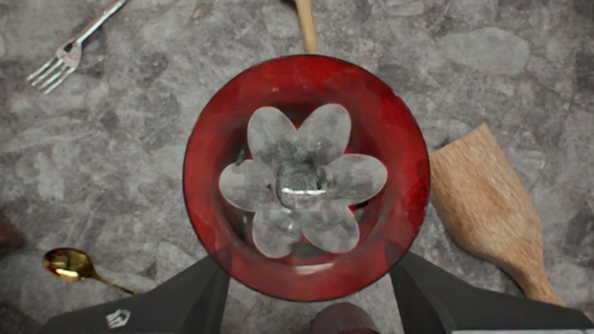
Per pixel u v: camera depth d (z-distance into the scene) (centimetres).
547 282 29.0
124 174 30.5
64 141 30.5
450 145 28.7
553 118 33.3
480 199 28.5
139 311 8.5
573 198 32.7
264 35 32.4
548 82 33.7
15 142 30.2
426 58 33.2
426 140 32.4
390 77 32.8
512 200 28.7
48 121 30.5
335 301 30.5
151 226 30.2
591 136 33.4
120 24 31.7
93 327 8.0
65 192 30.1
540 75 33.7
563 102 33.6
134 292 28.7
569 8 34.5
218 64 31.9
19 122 30.4
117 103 31.0
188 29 32.0
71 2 31.6
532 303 8.3
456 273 31.4
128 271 29.8
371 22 33.2
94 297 29.4
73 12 31.6
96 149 30.5
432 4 33.7
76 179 30.2
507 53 33.7
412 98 32.7
